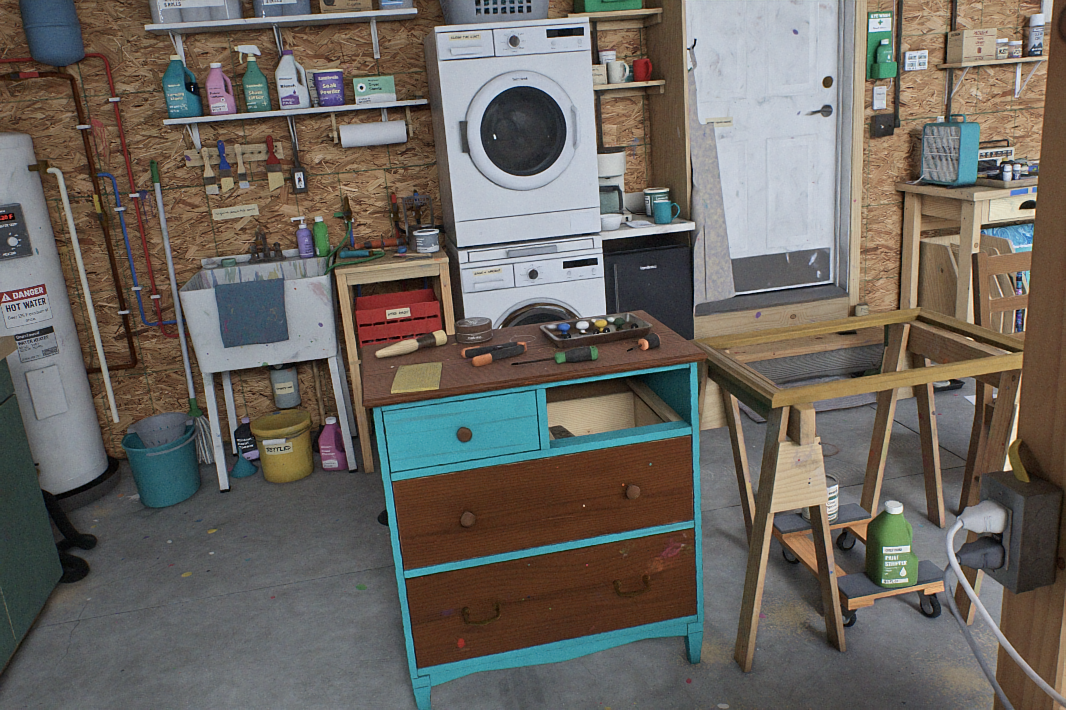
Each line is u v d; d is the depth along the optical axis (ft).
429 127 12.722
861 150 14.167
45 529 8.775
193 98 11.304
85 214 12.074
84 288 11.194
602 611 7.000
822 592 7.374
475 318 7.482
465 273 11.292
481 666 6.916
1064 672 2.856
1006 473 2.861
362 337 11.379
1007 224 15.167
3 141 10.385
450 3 10.846
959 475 10.369
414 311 11.431
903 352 8.547
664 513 6.879
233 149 12.188
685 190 12.265
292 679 7.598
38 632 8.647
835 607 7.223
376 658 7.795
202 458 12.522
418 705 6.901
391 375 6.588
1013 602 3.030
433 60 11.073
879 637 7.516
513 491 6.555
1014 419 7.049
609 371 6.388
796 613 7.950
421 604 6.645
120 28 11.565
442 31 10.466
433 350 7.177
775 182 14.453
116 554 10.123
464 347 7.190
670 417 6.949
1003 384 7.176
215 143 12.179
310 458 11.960
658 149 13.147
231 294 10.793
